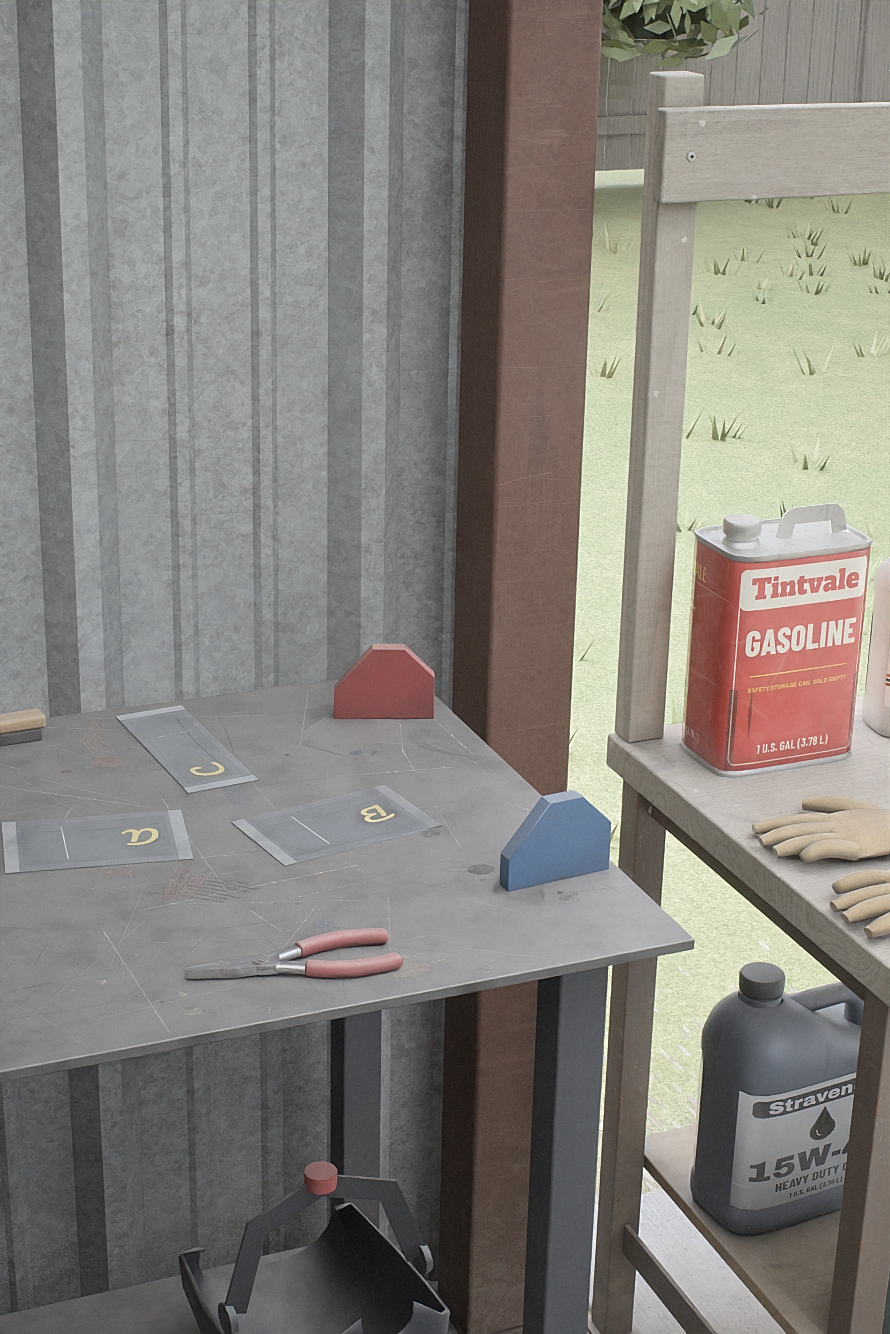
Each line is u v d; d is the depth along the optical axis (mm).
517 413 2137
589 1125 1817
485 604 2216
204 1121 2445
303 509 2232
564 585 2228
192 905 1762
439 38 2110
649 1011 2403
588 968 1694
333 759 2043
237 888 1792
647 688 2277
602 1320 2554
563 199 2074
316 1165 2028
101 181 2023
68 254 2013
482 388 2154
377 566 2254
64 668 2172
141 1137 2425
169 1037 1569
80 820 1904
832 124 2103
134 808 1933
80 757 2035
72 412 2068
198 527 2193
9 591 2138
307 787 1983
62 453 2085
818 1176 2342
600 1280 2545
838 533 2218
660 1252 2726
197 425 2154
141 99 2018
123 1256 2437
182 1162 2459
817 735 2238
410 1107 2559
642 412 2168
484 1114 2432
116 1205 2408
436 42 2110
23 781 1982
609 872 1833
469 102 2096
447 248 2192
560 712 2281
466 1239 2505
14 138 1985
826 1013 2365
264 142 2074
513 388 2125
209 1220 2498
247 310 2132
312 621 2281
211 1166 2477
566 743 2298
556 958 1691
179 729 2100
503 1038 2405
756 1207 2318
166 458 2154
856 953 1897
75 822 1900
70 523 2109
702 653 2215
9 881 1794
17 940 1700
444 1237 2577
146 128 2029
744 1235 2338
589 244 2102
